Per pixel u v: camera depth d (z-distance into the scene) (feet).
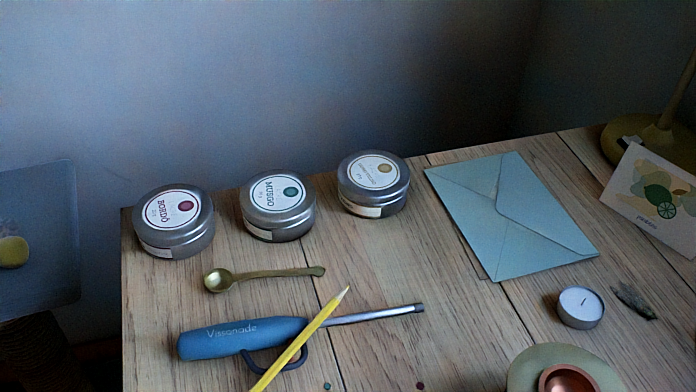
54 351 3.069
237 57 2.966
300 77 3.149
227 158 3.384
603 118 2.925
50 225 2.598
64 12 2.585
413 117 3.565
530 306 1.720
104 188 3.288
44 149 3.017
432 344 1.624
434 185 2.064
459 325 1.669
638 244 1.902
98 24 2.662
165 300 1.711
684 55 2.374
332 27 2.999
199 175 3.412
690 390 1.539
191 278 1.770
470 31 3.252
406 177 1.947
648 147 2.130
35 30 2.603
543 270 1.817
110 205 3.381
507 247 1.864
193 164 3.346
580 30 2.975
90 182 3.234
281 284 1.760
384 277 1.787
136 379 1.532
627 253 1.874
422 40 3.204
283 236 1.851
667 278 1.804
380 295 1.739
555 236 1.896
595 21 2.854
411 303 1.721
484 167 2.138
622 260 1.852
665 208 1.873
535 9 3.272
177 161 3.301
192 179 3.418
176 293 1.730
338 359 1.585
